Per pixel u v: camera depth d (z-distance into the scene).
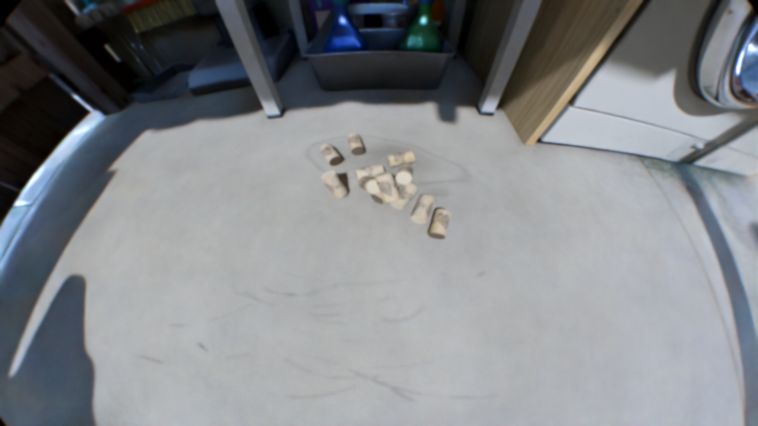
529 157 0.384
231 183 0.349
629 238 0.302
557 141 0.382
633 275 0.270
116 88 0.477
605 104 0.276
